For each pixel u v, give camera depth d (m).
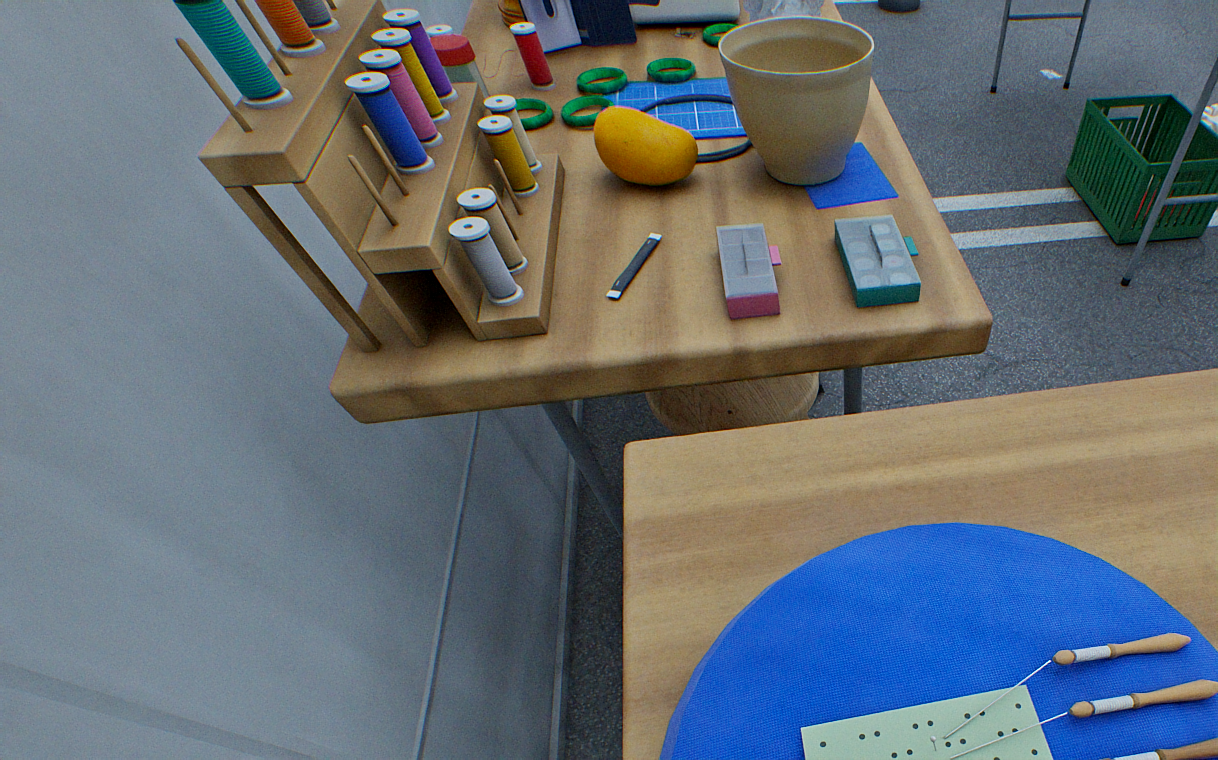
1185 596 0.386
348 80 0.432
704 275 0.553
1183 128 1.996
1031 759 0.271
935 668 0.296
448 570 0.819
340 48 0.448
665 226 0.594
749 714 0.290
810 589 0.333
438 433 0.851
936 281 0.559
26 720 0.356
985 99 2.525
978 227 1.999
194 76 0.547
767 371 0.530
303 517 0.587
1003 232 1.986
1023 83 2.621
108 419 0.428
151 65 0.506
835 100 0.557
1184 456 0.450
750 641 0.317
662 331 0.510
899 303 0.539
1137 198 1.836
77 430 0.407
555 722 1.058
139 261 0.468
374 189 0.417
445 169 0.482
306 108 0.396
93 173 0.444
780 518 0.409
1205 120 2.257
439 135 0.505
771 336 0.510
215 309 0.527
